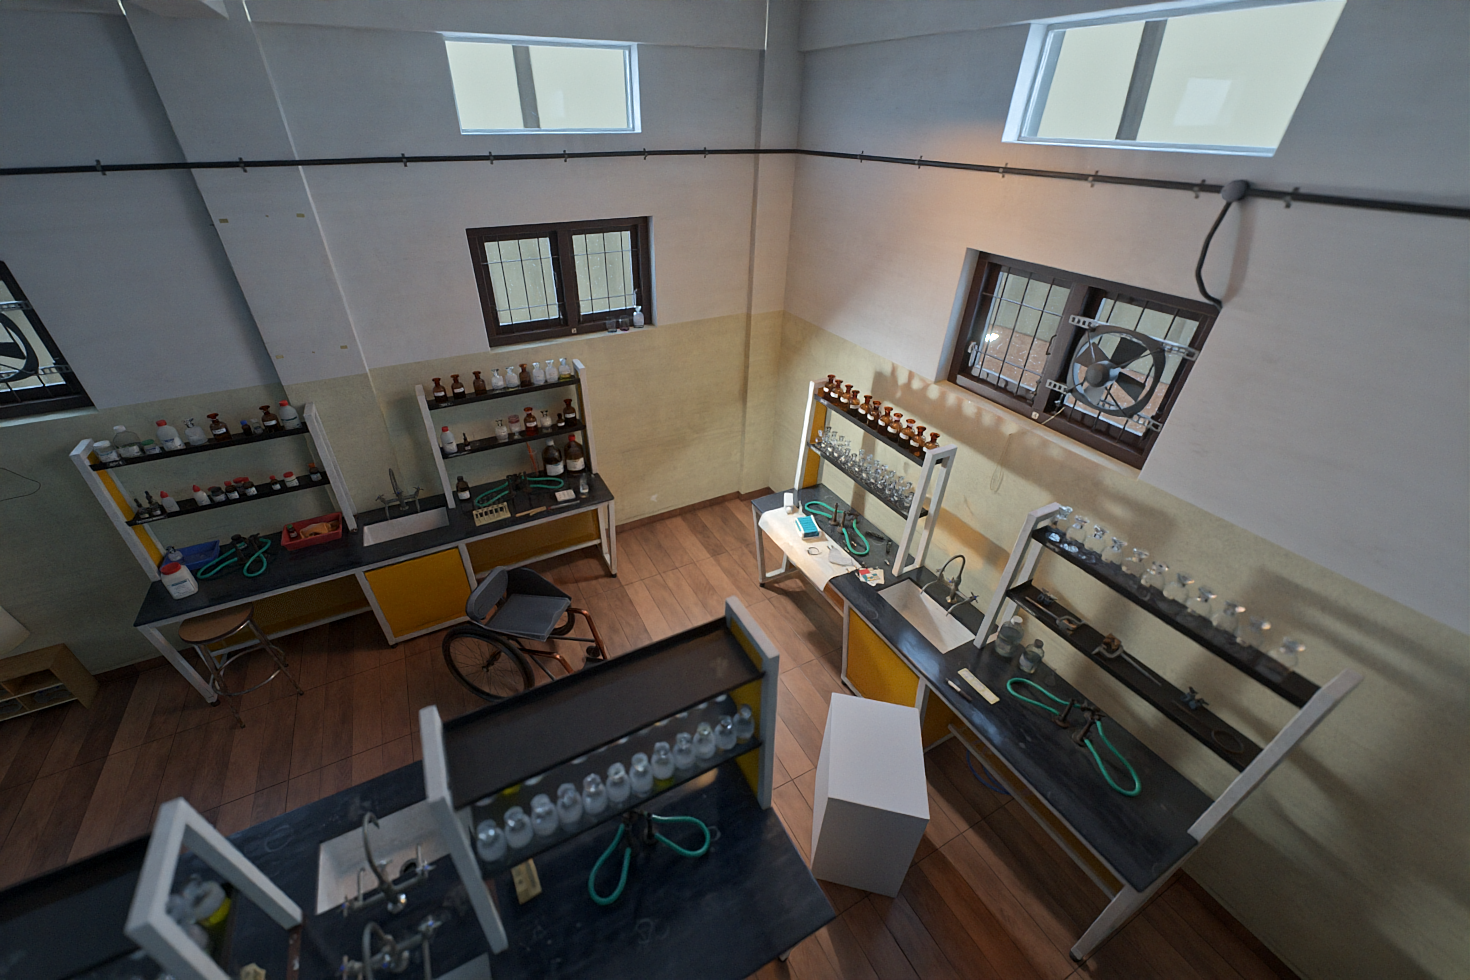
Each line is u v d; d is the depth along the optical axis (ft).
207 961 4.293
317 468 11.213
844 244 11.828
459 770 5.054
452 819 4.673
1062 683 8.498
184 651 11.952
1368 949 6.766
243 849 6.532
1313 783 6.858
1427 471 5.459
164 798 9.630
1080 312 8.300
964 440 10.280
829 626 12.933
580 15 9.587
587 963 5.677
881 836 7.637
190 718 10.893
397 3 8.522
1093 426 8.550
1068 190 7.715
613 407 13.746
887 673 9.781
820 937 8.061
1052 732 7.824
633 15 9.923
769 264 13.540
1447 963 6.172
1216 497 7.042
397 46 8.899
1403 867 6.306
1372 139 5.273
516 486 12.857
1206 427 6.961
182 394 9.816
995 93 8.282
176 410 9.887
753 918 6.002
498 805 5.862
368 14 8.440
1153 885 7.273
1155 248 6.988
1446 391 5.240
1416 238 5.183
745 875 6.339
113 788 9.766
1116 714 8.921
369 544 11.658
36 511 9.693
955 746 10.501
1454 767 5.771
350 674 11.761
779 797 9.702
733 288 13.643
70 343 8.865
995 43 8.112
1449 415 5.258
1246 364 6.476
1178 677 7.956
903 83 9.628
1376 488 5.791
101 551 10.407
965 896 8.493
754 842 6.626
